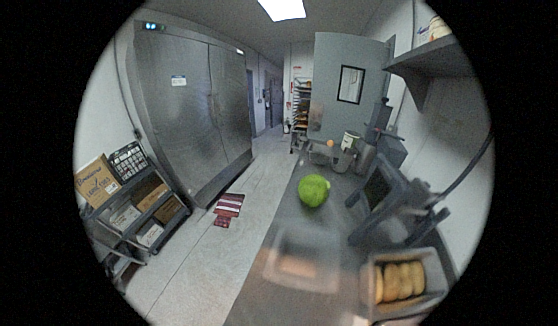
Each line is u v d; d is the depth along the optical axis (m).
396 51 0.388
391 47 0.416
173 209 0.893
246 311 0.116
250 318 0.102
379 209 0.185
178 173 0.729
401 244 0.219
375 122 0.459
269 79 3.306
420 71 0.210
